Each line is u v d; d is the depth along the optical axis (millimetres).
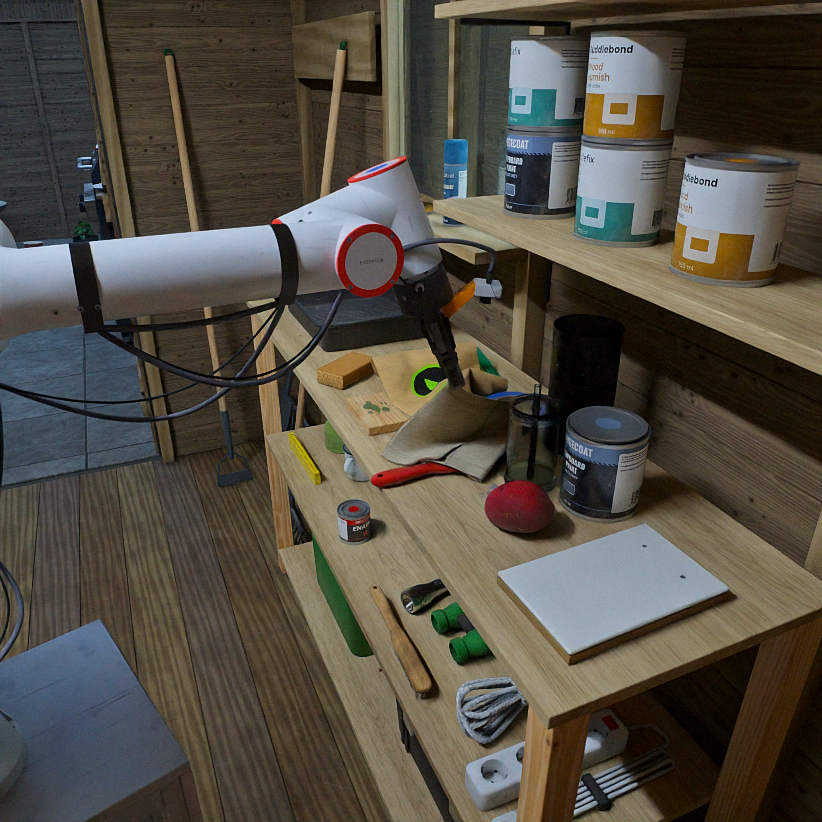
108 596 2114
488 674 1205
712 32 865
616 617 737
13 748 800
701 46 885
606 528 909
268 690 1796
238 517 2485
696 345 996
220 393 826
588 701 662
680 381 1037
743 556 854
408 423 1057
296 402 2987
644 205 825
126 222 2392
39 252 626
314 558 2123
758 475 931
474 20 980
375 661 1756
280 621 2021
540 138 946
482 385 1214
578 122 950
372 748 1529
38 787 788
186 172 2354
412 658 1191
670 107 786
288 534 2156
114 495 2611
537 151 954
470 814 976
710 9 804
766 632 743
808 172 782
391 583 1418
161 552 2305
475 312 1607
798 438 862
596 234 852
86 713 882
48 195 5661
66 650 979
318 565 1953
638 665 701
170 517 2484
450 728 1106
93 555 2291
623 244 843
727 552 862
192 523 2452
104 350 3943
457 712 1081
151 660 1885
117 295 649
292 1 2315
